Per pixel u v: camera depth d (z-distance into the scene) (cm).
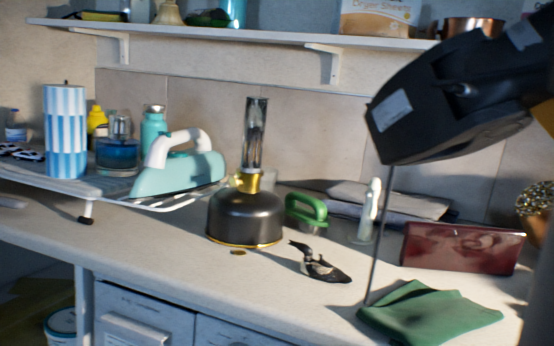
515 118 33.6
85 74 148.3
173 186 91.6
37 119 136.7
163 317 79.9
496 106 33.1
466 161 109.8
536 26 30.7
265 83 127.7
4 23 121.2
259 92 128.2
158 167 88.5
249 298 68.9
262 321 67.0
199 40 133.2
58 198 105.7
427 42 84.9
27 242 85.6
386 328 61.2
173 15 110.1
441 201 107.6
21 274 142.1
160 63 140.8
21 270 141.8
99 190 89.7
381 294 73.3
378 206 102.0
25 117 133.0
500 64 32.5
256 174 87.2
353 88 117.8
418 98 37.4
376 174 119.8
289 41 101.7
